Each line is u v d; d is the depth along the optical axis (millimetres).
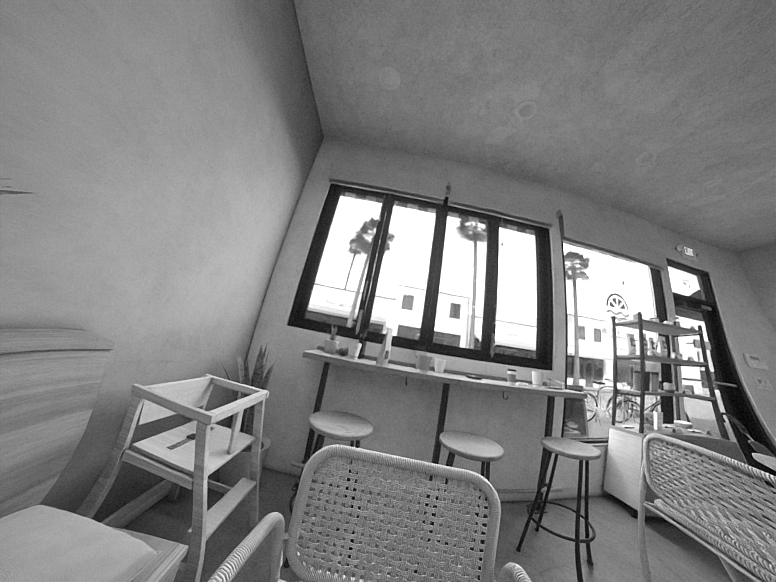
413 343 1780
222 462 694
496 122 1733
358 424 1062
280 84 1286
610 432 1532
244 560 268
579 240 1993
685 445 703
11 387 347
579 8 897
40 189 401
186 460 625
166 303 856
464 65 1366
